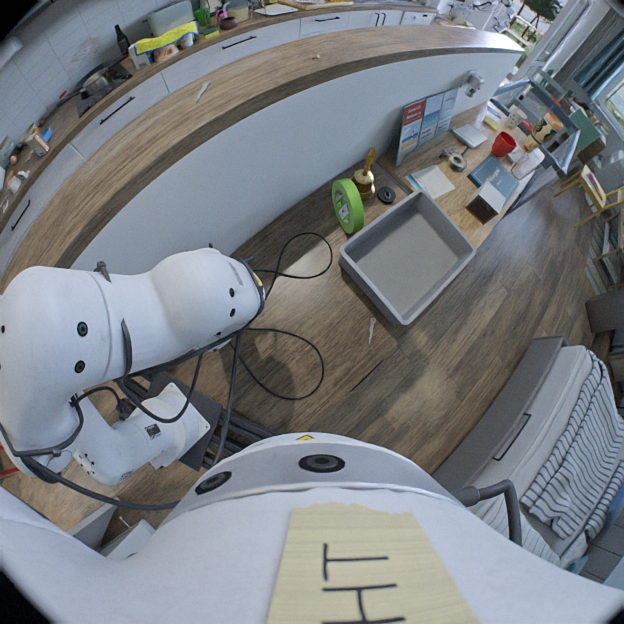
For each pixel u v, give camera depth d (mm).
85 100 518
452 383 1381
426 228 631
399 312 583
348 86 347
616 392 1546
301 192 585
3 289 168
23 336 59
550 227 1719
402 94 467
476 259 1542
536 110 1330
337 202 579
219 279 200
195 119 240
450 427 1334
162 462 373
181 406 428
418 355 1390
